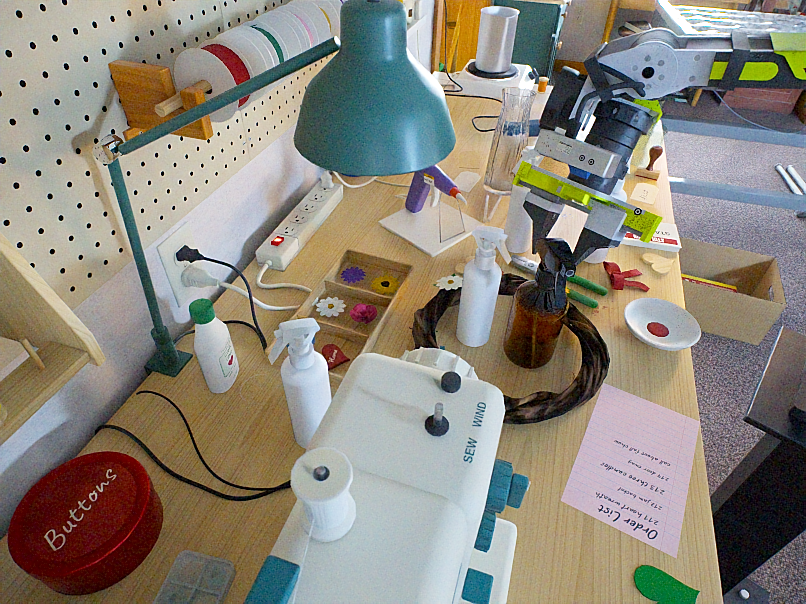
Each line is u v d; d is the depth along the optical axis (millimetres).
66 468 547
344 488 248
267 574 254
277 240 899
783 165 2897
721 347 1831
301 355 539
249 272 894
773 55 477
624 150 586
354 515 279
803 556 1294
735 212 2513
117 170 524
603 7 3679
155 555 540
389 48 400
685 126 2106
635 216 586
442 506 289
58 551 484
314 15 742
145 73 532
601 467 626
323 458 259
